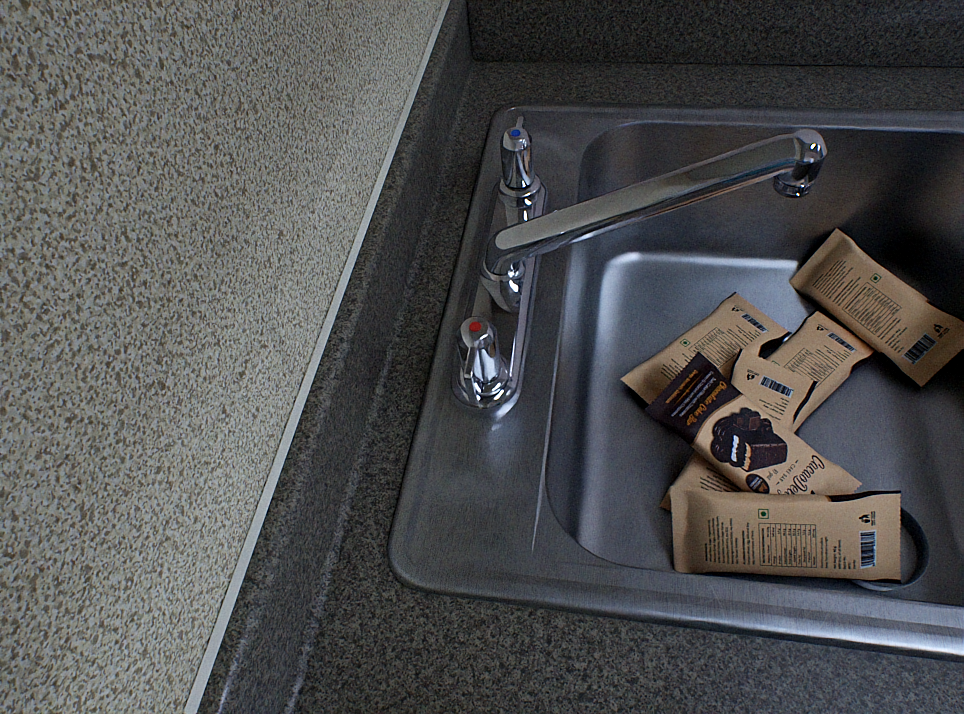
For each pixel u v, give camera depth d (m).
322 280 0.460
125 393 0.274
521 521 0.448
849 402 0.673
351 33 0.476
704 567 0.577
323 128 0.443
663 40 0.721
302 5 0.400
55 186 0.231
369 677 0.406
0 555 0.220
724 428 0.599
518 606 0.423
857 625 0.391
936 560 0.577
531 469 0.469
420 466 0.477
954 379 0.661
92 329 0.254
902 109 0.663
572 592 0.418
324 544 0.444
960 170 0.651
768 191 0.716
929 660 0.383
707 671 0.391
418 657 0.410
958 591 0.561
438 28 0.680
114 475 0.271
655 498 0.634
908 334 0.664
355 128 0.497
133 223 0.271
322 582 0.440
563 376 0.548
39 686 0.241
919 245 0.722
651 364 0.694
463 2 0.716
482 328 0.451
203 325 0.326
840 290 0.712
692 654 0.397
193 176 0.308
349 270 0.495
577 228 0.488
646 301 0.770
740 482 0.586
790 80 0.706
